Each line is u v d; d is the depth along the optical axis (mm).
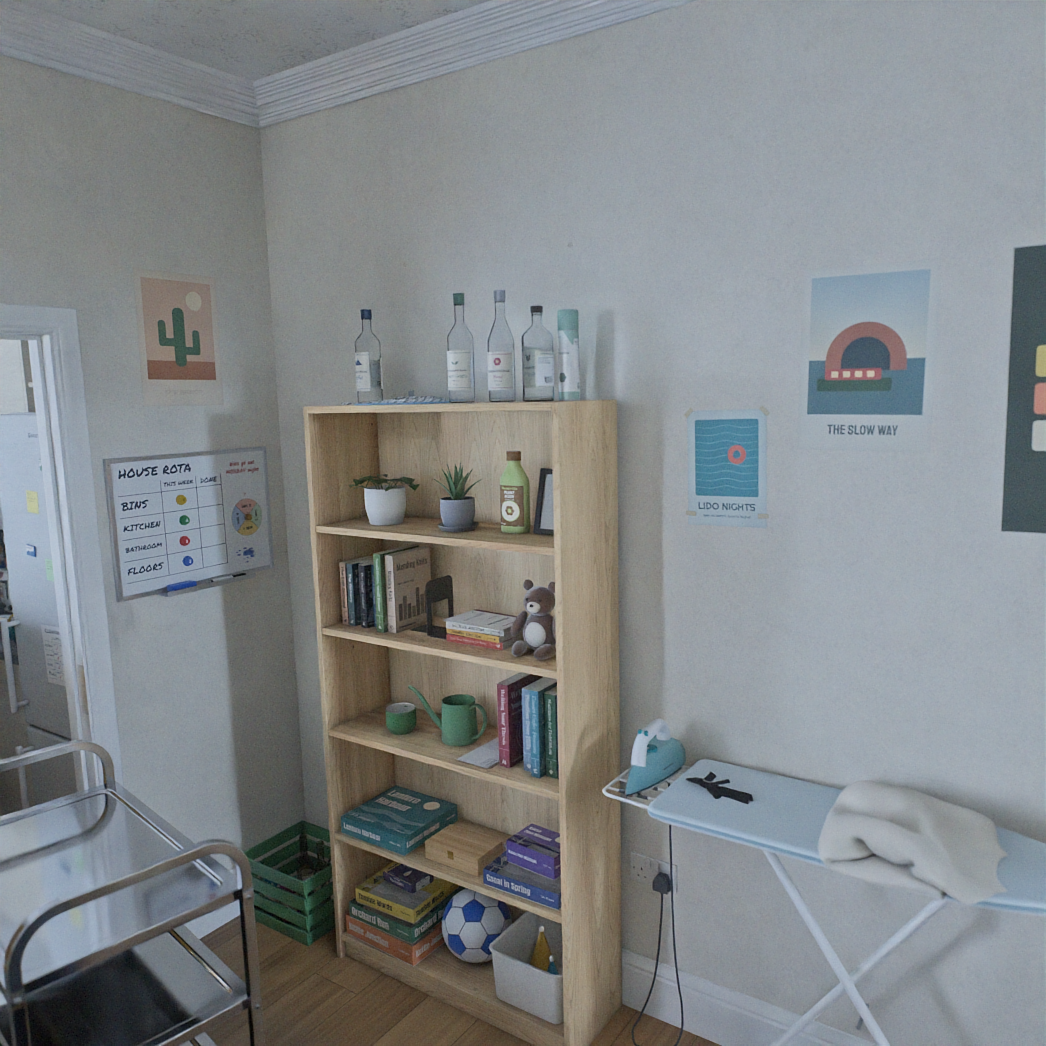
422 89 2600
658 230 2243
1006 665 1926
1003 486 1879
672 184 2205
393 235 2740
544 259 2445
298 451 3126
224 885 1977
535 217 2442
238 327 2991
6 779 3518
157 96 2681
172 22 2393
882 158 1925
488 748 2565
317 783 3324
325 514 2692
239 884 1950
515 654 2337
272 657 3206
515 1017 2476
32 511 2978
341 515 2748
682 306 2234
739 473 2209
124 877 1753
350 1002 2666
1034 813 1935
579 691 2286
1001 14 1766
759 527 2198
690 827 2007
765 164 2069
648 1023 2546
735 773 2233
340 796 2825
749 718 2288
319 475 2661
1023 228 1795
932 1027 2129
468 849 2583
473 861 2537
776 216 2071
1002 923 2005
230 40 2523
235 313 2977
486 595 2694
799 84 2001
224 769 3062
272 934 3015
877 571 2053
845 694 2136
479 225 2552
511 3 2290
